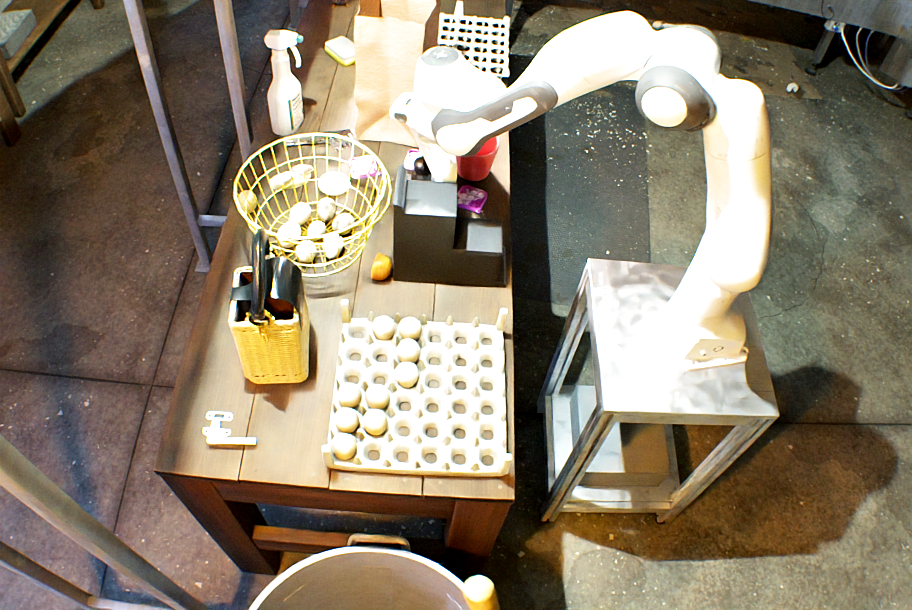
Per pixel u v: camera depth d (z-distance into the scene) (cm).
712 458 157.8
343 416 114.7
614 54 97.4
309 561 122.2
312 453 116.5
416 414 119.8
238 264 138.9
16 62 259.3
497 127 112.3
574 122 296.6
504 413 119.3
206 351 126.0
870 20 284.6
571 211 263.2
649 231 261.7
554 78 104.0
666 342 139.4
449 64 116.4
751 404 135.2
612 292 148.9
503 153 166.6
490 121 111.6
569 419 194.0
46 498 71.5
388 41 142.7
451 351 129.0
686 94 91.5
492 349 130.1
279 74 150.6
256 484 113.5
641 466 176.2
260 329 110.3
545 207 263.0
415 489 114.6
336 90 175.9
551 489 176.7
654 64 94.8
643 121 303.2
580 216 262.1
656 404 133.2
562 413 194.9
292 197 151.4
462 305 138.2
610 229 259.7
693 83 91.6
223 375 123.5
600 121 299.1
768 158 101.5
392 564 129.9
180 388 120.8
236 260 139.5
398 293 138.5
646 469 175.8
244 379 123.5
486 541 137.7
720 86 96.4
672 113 93.6
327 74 179.9
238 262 139.2
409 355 124.2
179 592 118.8
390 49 144.1
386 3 158.7
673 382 136.6
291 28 323.1
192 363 124.2
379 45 142.7
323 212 144.2
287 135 163.2
